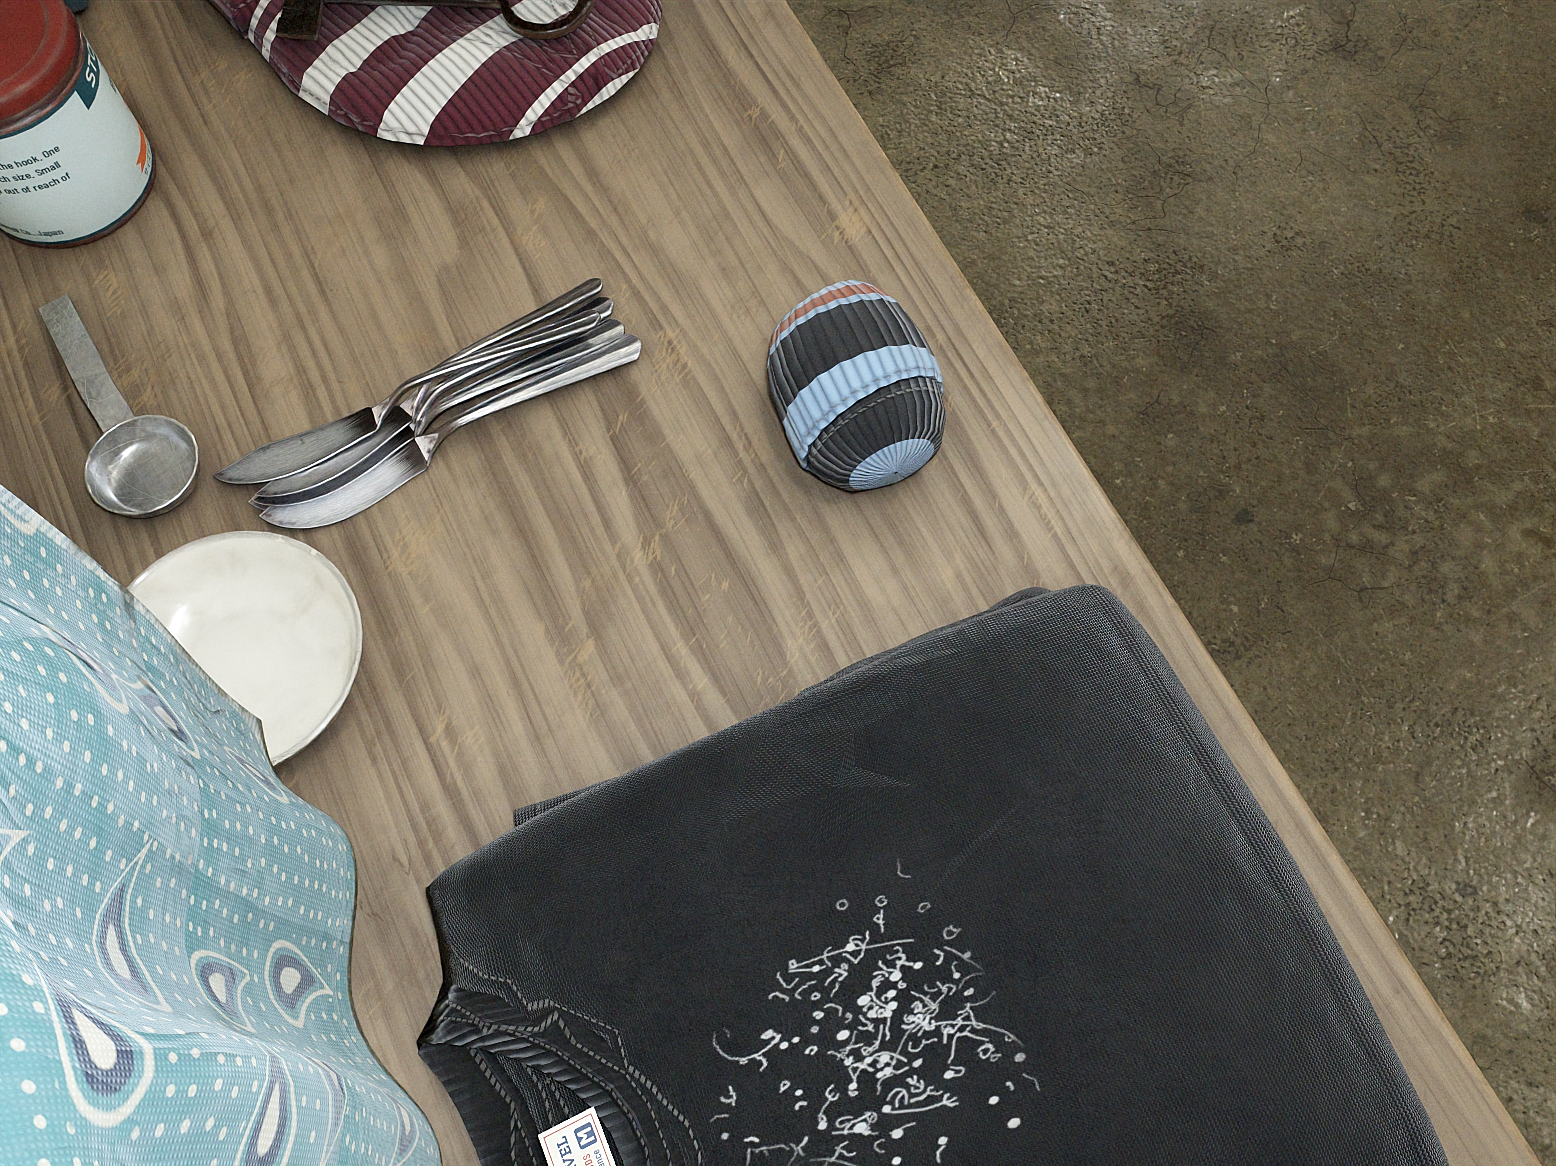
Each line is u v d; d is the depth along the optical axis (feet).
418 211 2.249
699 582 1.999
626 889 1.733
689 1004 1.686
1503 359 5.255
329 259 2.214
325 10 2.309
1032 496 2.048
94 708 0.880
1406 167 5.597
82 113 2.065
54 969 0.793
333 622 1.939
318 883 1.270
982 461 2.071
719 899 1.717
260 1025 1.104
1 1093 0.636
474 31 2.266
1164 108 5.717
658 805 1.776
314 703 1.903
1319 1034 1.616
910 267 2.202
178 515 2.044
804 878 1.715
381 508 2.046
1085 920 1.662
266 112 2.327
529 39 2.262
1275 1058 1.599
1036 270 5.420
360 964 1.798
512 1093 1.718
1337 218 5.505
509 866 1.755
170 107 2.332
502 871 1.754
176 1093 0.759
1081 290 5.383
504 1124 1.710
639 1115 1.662
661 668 1.949
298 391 2.122
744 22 2.396
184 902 1.030
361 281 2.198
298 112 2.326
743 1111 1.645
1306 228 5.487
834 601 1.986
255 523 2.038
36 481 2.066
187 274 2.205
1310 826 1.860
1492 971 4.405
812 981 1.684
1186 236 5.476
